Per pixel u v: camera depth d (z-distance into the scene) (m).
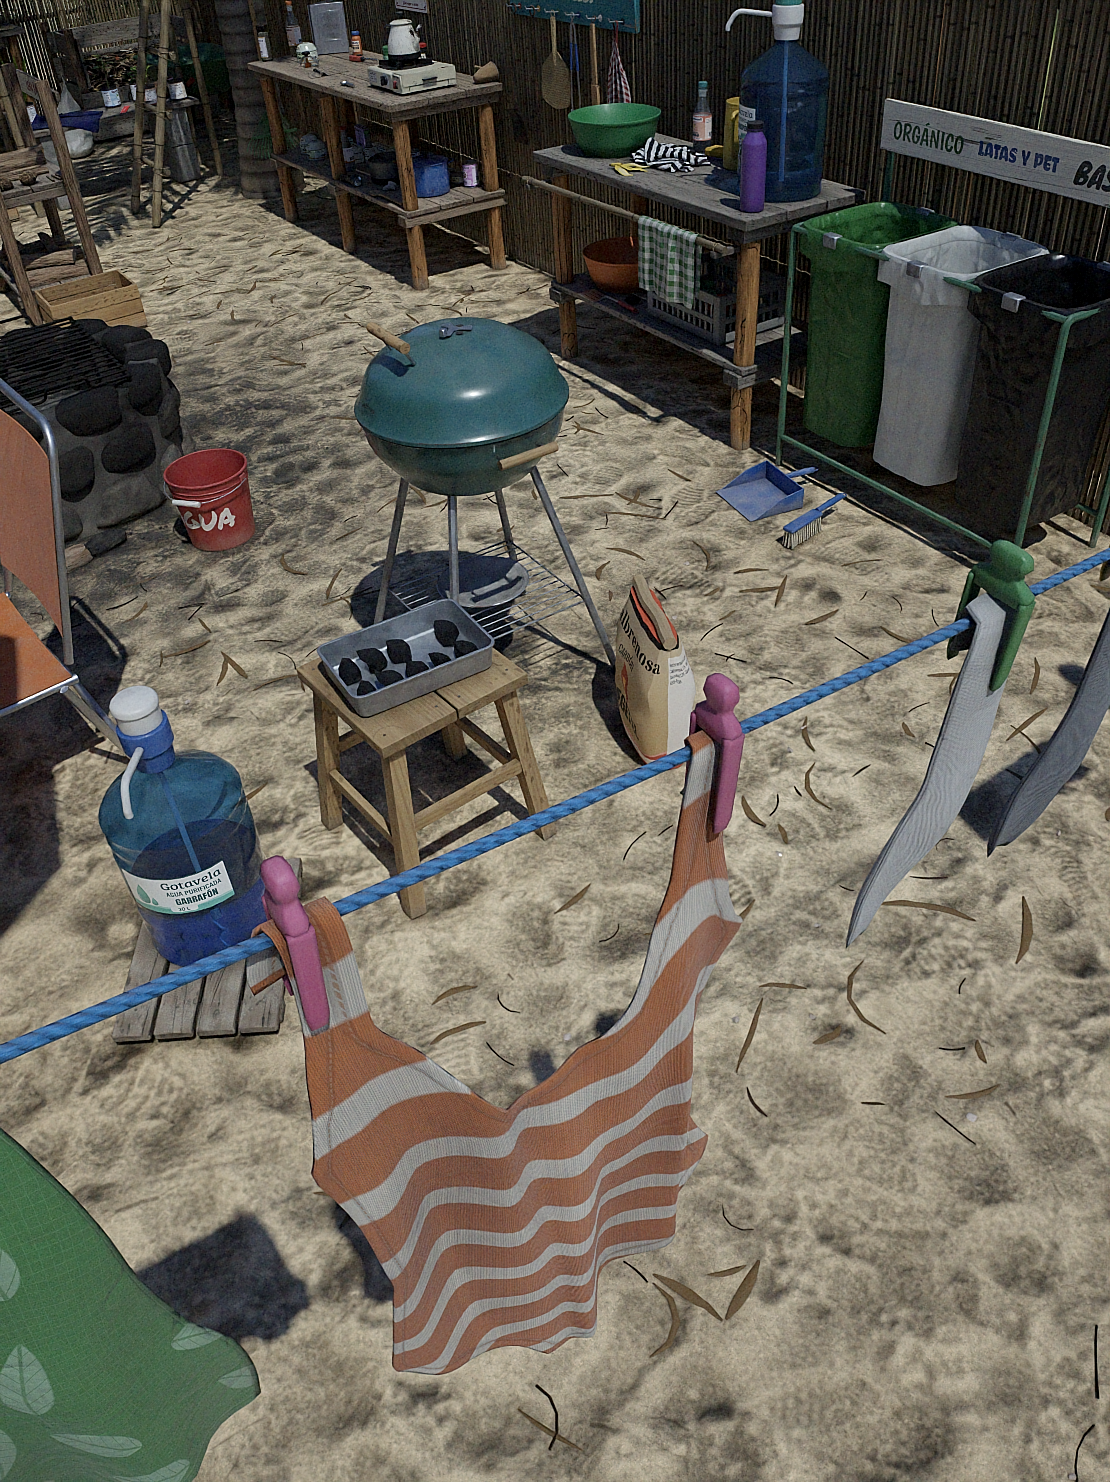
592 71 4.384
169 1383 0.574
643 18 4.120
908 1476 1.541
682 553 3.405
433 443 2.373
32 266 5.279
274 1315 1.766
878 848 2.456
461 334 2.437
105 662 3.150
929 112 3.144
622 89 4.276
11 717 2.983
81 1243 0.472
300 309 5.216
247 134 6.556
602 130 3.887
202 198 6.869
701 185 3.651
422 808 2.632
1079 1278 1.734
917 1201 1.849
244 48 6.262
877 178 3.538
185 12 6.643
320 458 4.032
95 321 4.006
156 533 3.686
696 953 0.634
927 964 2.213
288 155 6.064
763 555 3.372
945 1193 1.856
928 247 3.165
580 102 4.543
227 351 4.874
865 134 3.511
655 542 3.467
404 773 2.197
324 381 4.550
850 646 3.004
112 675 3.101
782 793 2.606
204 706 2.970
